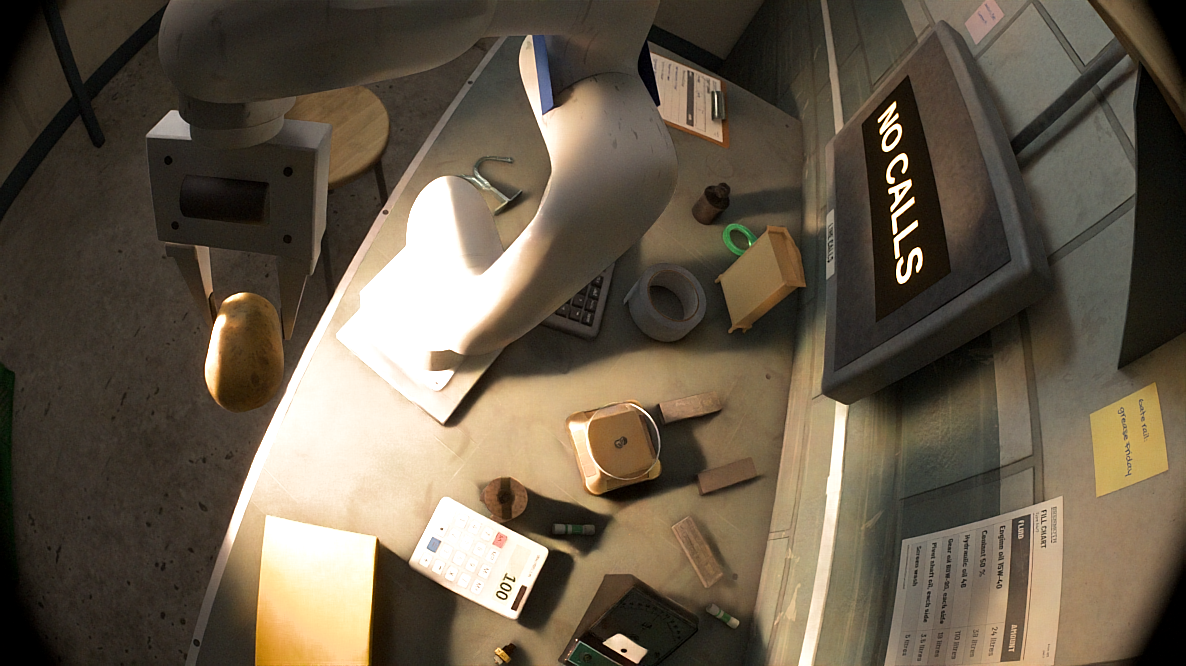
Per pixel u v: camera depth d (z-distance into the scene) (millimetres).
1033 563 345
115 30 1337
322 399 659
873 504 598
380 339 688
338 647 490
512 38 1048
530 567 642
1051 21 479
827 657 541
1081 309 388
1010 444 431
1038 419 406
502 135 928
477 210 499
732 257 980
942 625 412
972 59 568
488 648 599
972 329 463
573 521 702
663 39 2388
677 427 807
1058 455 367
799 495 755
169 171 272
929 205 545
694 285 866
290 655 466
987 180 456
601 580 680
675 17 2274
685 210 990
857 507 624
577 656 609
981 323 452
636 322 853
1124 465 289
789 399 893
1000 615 353
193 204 279
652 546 720
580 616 651
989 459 451
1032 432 408
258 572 542
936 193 538
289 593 496
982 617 371
